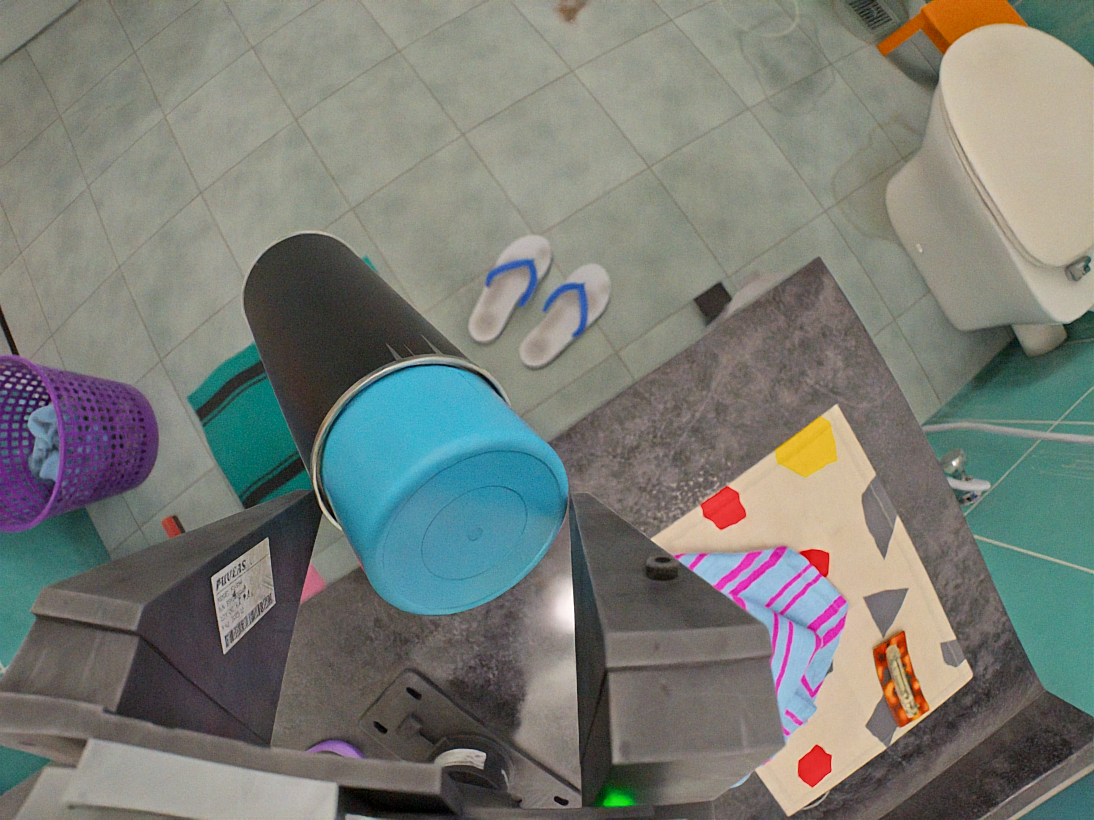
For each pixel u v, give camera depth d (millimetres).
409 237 1320
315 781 67
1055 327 1054
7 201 1358
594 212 1311
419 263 1317
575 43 1322
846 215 1296
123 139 1350
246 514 145
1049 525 651
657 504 463
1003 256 906
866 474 459
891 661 443
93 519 1325
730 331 465
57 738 69
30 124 1362
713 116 1310
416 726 444
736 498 460
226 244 1331
